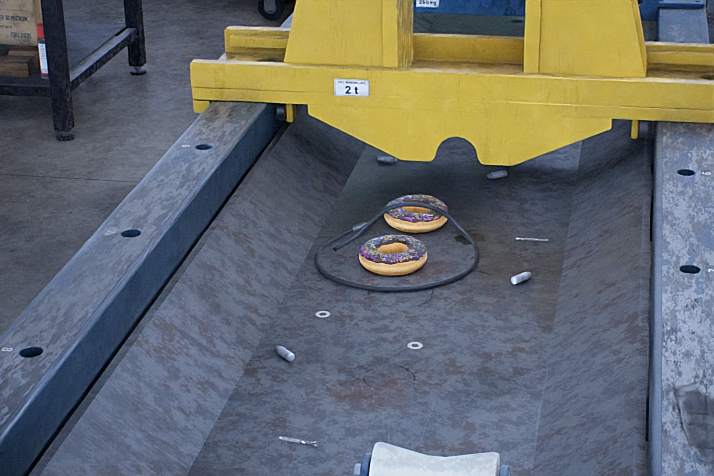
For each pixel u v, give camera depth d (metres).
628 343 1.845
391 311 2.100
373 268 2.204
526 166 2.634
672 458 1.449
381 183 2.566
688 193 2.096
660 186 2.124
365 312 2.099
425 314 2.090
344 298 2.142
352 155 2.677
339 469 1.718
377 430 1.798
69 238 4.463
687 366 1.622
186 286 2.019
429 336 2.027
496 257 2.269
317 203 2.446
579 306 2.054
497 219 2.409
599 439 1.671
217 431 1.801
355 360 1.966
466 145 2.740
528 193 2.513
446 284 2.181
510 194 2.510
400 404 1.856
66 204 4.719
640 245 2.108
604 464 1.612
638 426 1.644
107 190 4.828
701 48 2.546
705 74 2.544
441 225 2.366
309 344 2.010
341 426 1.808
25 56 5.351
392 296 2.146
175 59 6.220
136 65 6.005
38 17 5.667
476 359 1.963
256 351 1.993
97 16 6.898
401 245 2.256
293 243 2.291
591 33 2.390
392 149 2.496
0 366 1.645
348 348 1.998
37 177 4.948
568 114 2.411
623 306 1.956
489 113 2.437
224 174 2.269
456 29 3.490
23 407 1.562
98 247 1.949
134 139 5.289
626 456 1.597
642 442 1.613
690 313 1.743
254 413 1.840
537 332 2.033
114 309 1.813
